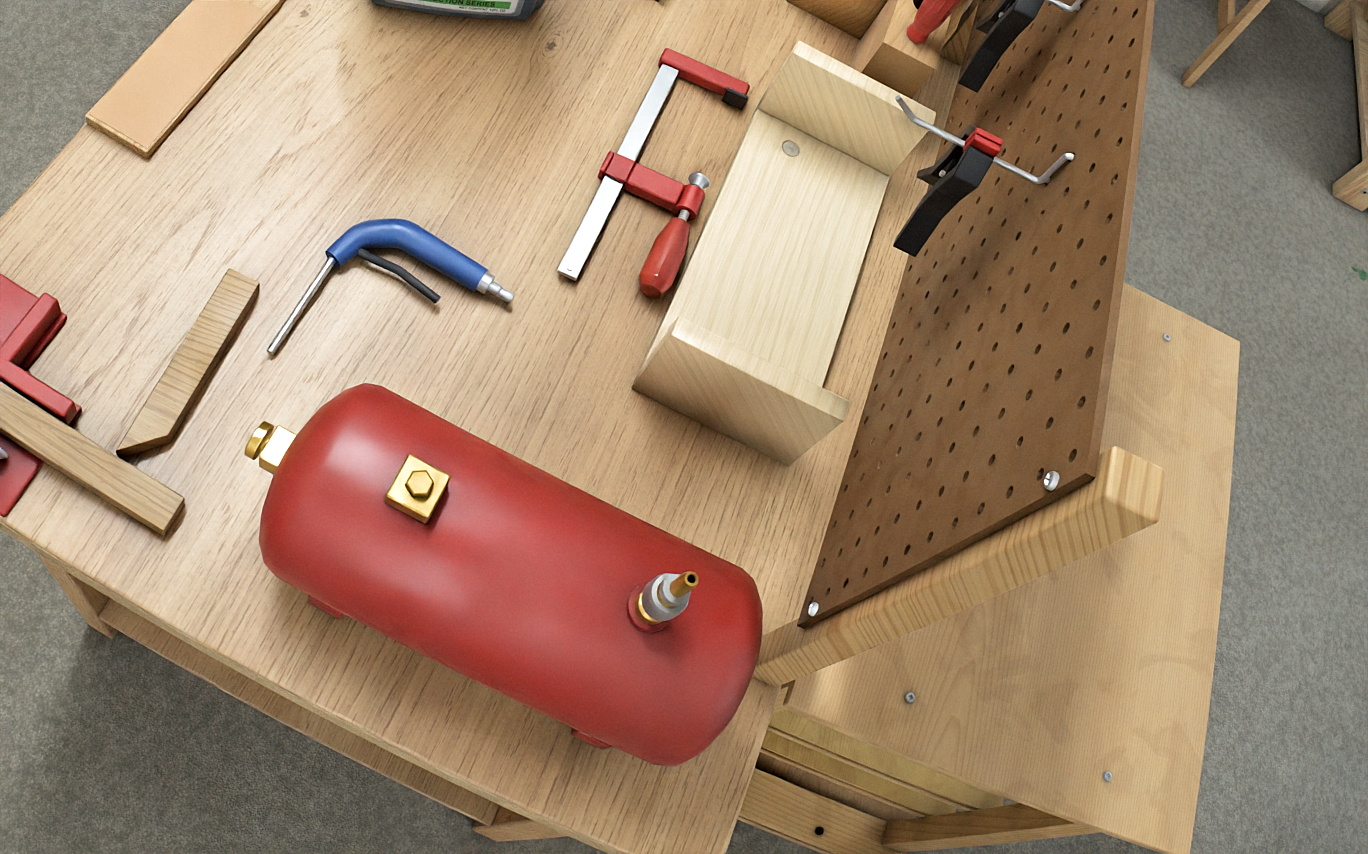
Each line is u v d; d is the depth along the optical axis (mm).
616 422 801
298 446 603
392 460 601
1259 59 2733
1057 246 586
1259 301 2233
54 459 637
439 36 957
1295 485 1976
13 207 743
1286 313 2237
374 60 921
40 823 1094
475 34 971
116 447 675
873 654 908
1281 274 2301
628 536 627
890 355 766
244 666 624
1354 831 1573
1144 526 426
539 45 986
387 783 1260
